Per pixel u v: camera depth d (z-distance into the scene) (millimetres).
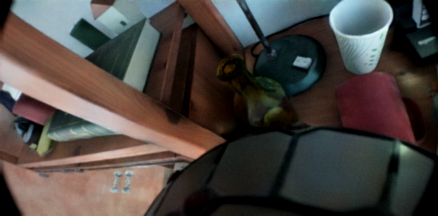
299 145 67
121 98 163
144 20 319
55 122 360
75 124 293
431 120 228
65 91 128
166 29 349
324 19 399
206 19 392
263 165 62
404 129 193
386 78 225
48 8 409
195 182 73
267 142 77
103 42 431
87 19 445
